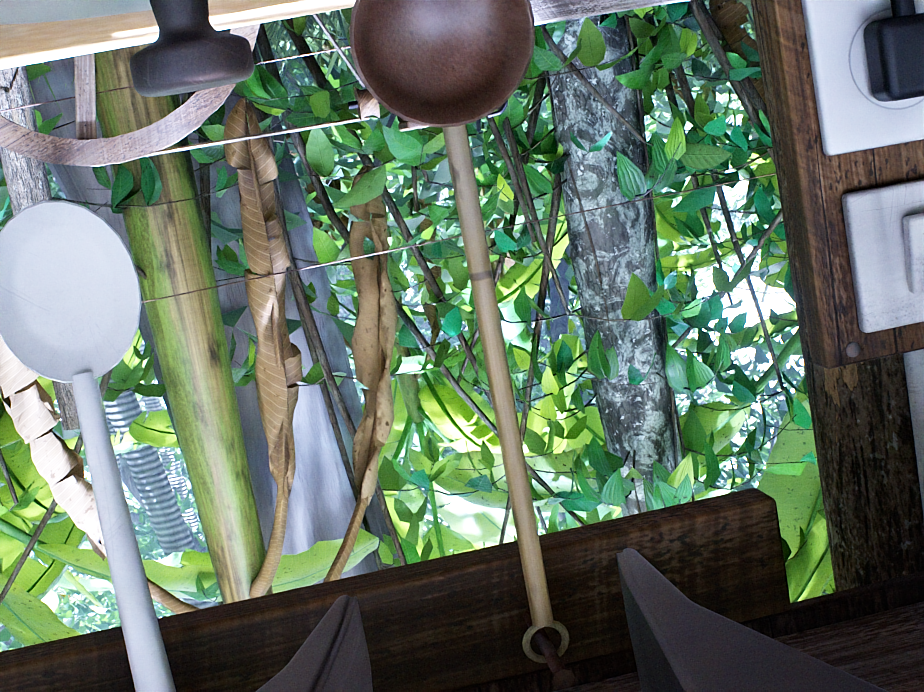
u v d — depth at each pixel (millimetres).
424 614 616
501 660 625
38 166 2668
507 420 574
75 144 2178
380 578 623
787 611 676
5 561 10038
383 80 554
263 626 605
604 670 663
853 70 692
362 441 3684
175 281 3325
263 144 2904
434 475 4065
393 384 8888
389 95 549
